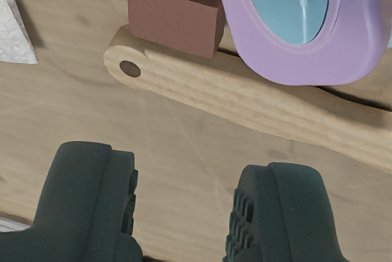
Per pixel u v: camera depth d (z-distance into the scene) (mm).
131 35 237
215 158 292
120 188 80
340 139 228
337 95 232
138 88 250
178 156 302
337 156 259
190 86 238
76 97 295
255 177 86
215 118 269
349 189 273
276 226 77
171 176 319
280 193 82
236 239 89
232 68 228
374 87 222
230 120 245
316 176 88
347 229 298
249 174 88
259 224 77
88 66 273
